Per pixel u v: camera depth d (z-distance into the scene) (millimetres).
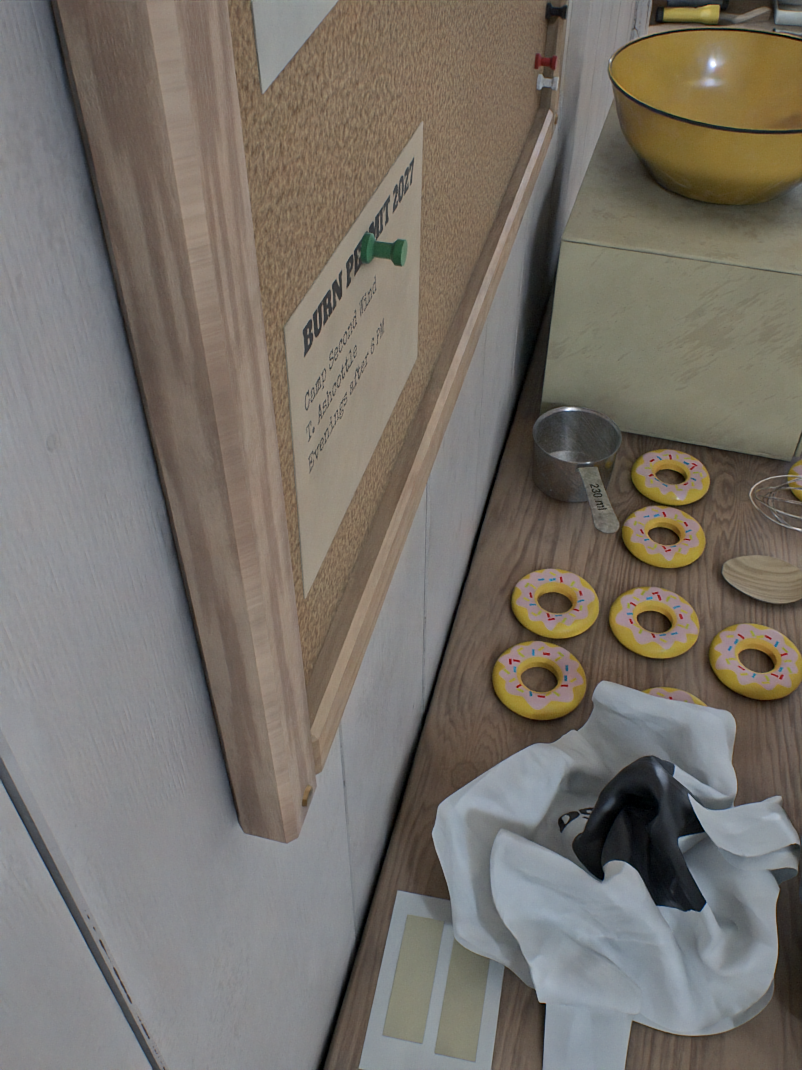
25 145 163
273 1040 463
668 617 821
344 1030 602
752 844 591
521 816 658
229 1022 382
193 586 251
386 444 409
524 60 589
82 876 233
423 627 702
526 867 599
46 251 174
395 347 391
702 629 819
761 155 827
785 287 839
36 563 189
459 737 746
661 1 3476
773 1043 598
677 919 623
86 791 227
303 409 289
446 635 823
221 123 179
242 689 278
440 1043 596
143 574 235
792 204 906
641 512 894
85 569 208
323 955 547
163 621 252
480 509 906
